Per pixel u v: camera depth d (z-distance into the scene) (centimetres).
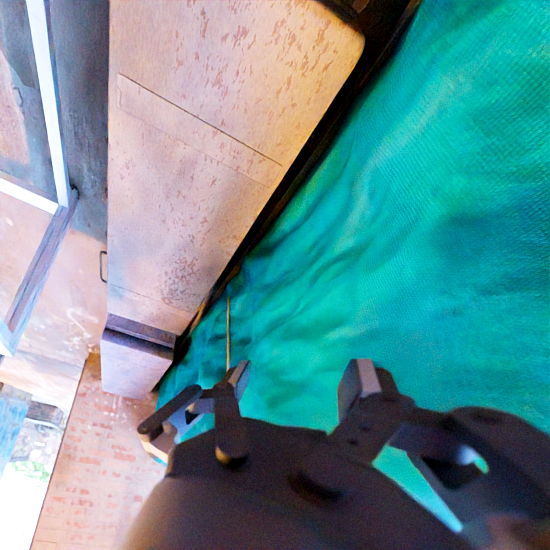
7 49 44.5
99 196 67.4
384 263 28.7
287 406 37.5
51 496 140.9
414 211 26.0
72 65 45.1
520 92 20.0
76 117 52.1
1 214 78.5
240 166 34.7
